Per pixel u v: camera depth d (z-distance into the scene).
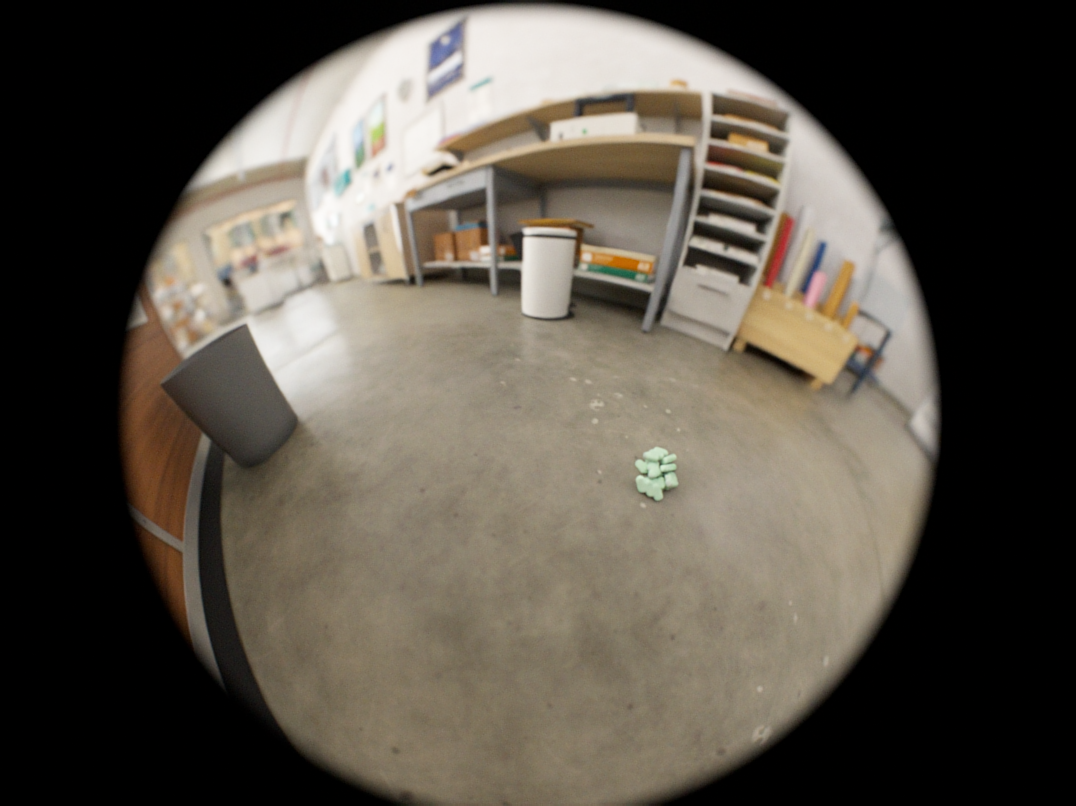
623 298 1.488
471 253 1.576
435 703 0.138
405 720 0.112
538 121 0.861
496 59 0.565
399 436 0.461
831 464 0.378
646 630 0.208
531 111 0.743
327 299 2.101
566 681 0.169
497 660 0.188
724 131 0.387
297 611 0.176
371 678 0.143
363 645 0.173
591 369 0.698
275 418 0.385
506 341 0.843
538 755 0.095
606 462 0.426
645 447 0.455
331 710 0.090
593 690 0.157
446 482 0.383
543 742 0.109
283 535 0.256
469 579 0.265
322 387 0.606
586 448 0.453
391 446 0.438
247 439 0.313
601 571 0.276
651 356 0.804
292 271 4.444
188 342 1.866
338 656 0.152
